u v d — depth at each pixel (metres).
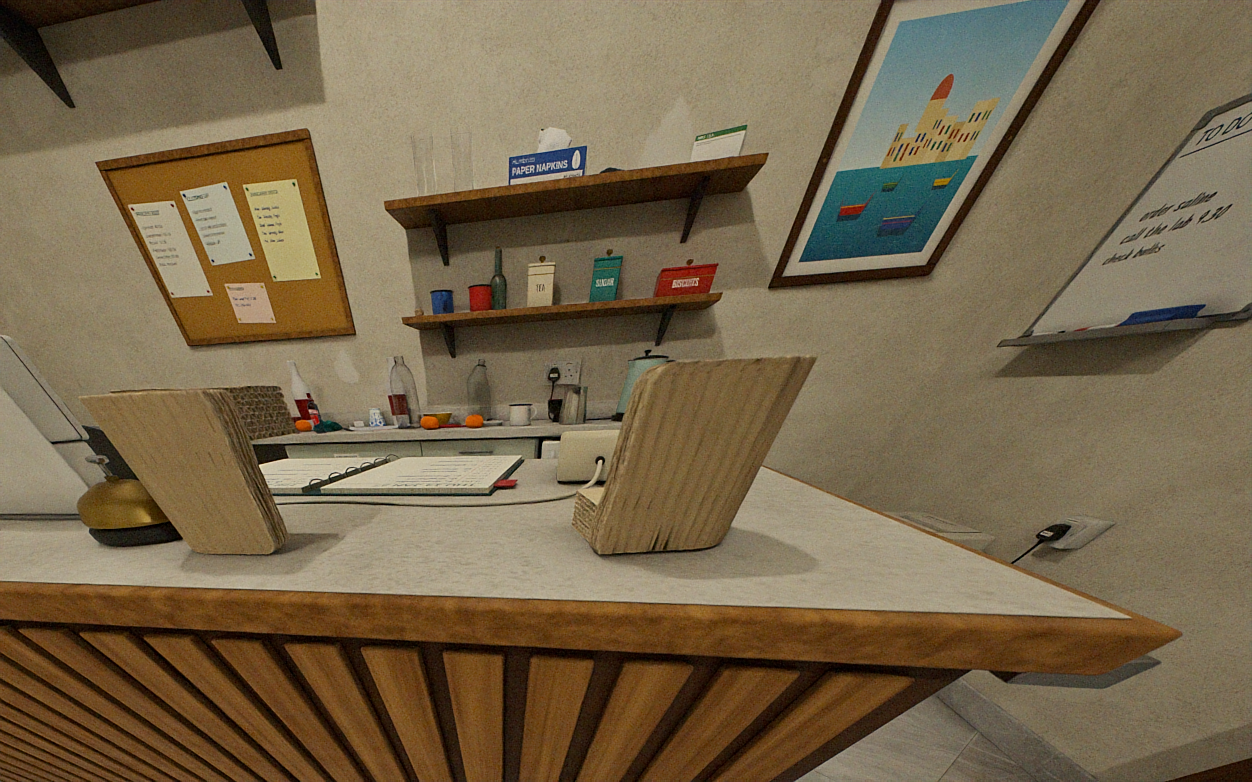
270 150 1.255
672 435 0.194
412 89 1.137
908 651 0.186
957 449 1.345
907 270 1.266
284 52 1.118
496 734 0.353
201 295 1.574
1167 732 0.827
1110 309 0.990
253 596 0.224
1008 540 1.160
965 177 1.121
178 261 1.501
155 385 1.884
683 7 0.988
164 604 0.237
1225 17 0.869
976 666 0.187
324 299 1.532
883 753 1.111
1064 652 0.174
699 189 1.131
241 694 0.362
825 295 1.346
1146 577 0.883
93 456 0.284
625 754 0.349
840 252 1.262
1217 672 0.775
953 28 0.959
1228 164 0.832
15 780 0.825
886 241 1.231
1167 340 0.896
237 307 1.589
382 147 1.227
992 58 0.981
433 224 1.260
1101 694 0.930
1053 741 1.005
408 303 1.515
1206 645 0.792
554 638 0.213
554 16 1.020
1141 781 0.854
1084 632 0.165
